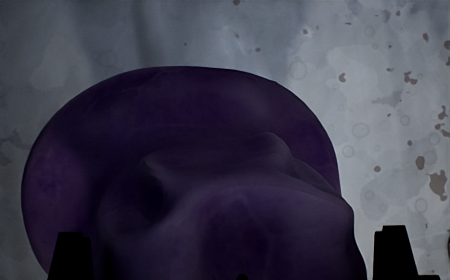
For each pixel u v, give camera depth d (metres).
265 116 0.357
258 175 0.287
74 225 0.351
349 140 0.500
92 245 0.324
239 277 0.284
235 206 0.283
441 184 0.504
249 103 0.355
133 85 0.361
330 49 0.499
